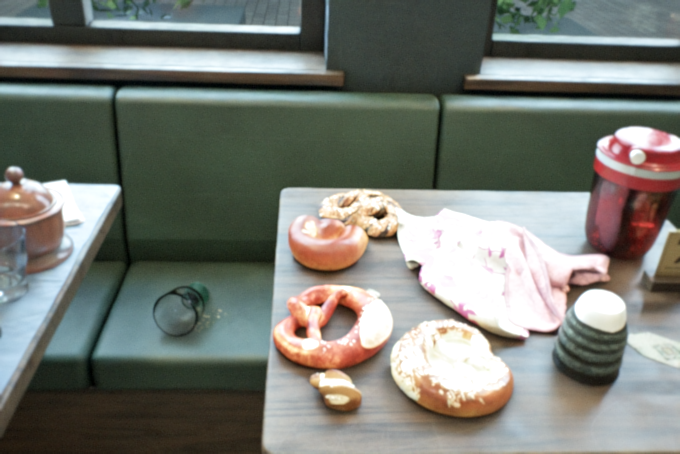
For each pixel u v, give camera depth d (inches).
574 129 55.96
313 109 54.11
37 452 52.70
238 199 56.49
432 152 56.01
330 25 54.47
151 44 60.35
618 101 56.95
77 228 41.05
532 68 59.51
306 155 55.45
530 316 34.84
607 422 28.74
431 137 55.51
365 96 55.14
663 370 31.88
